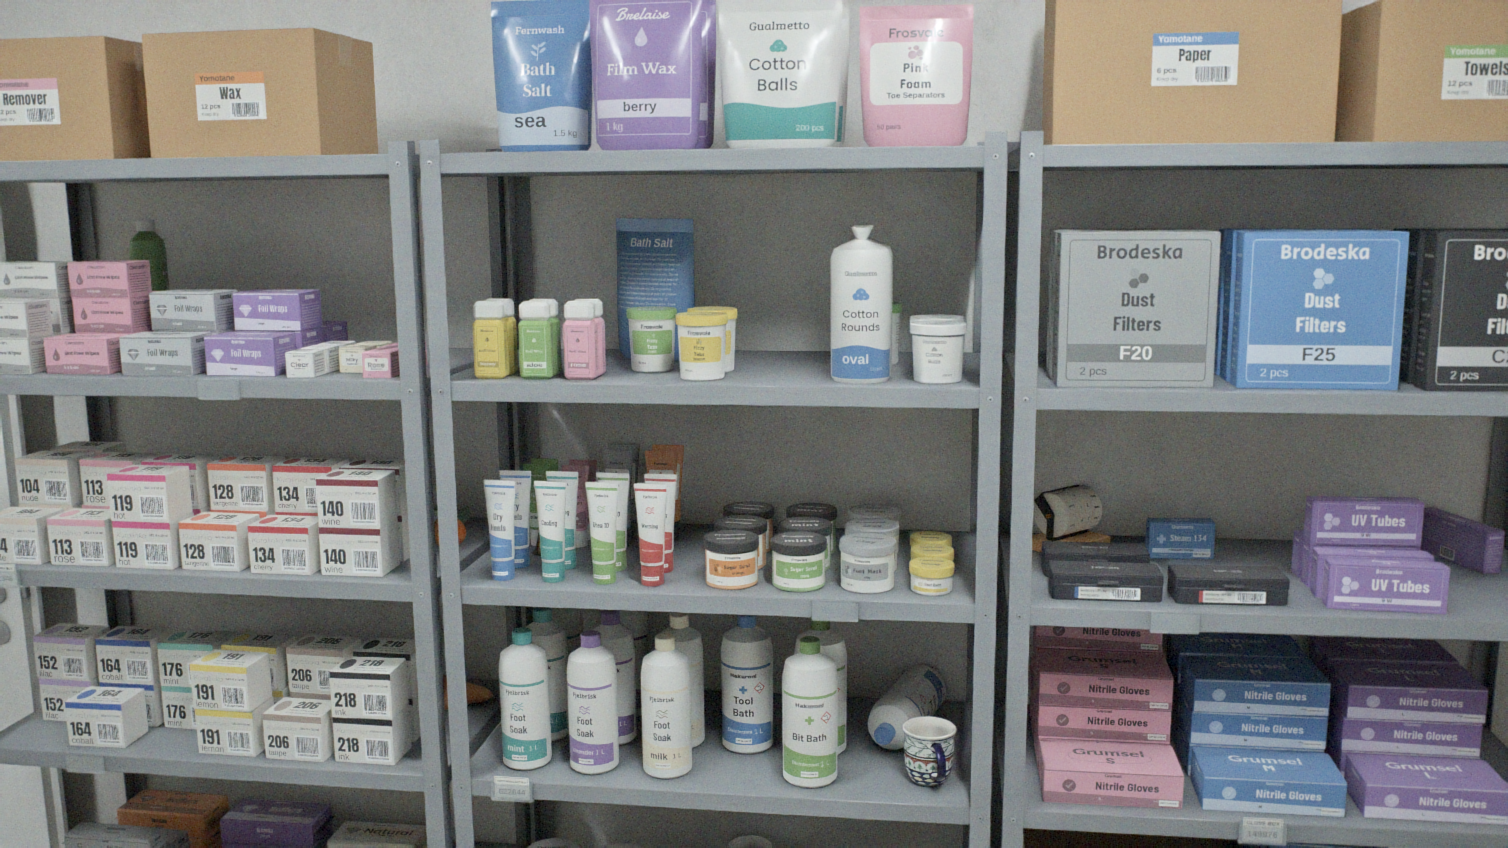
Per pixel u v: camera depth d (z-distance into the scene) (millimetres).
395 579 2177
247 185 2556
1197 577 2001
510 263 2507
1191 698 2173
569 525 2216
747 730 2272
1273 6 1844
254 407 2635
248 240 2576
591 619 2610
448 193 2501
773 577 2119
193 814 2616
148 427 2677
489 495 2158
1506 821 1993
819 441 2481
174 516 2244
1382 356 1906
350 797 2759
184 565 2243
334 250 2554
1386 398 1882
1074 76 1904
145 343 2178
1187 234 1915
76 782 2852
